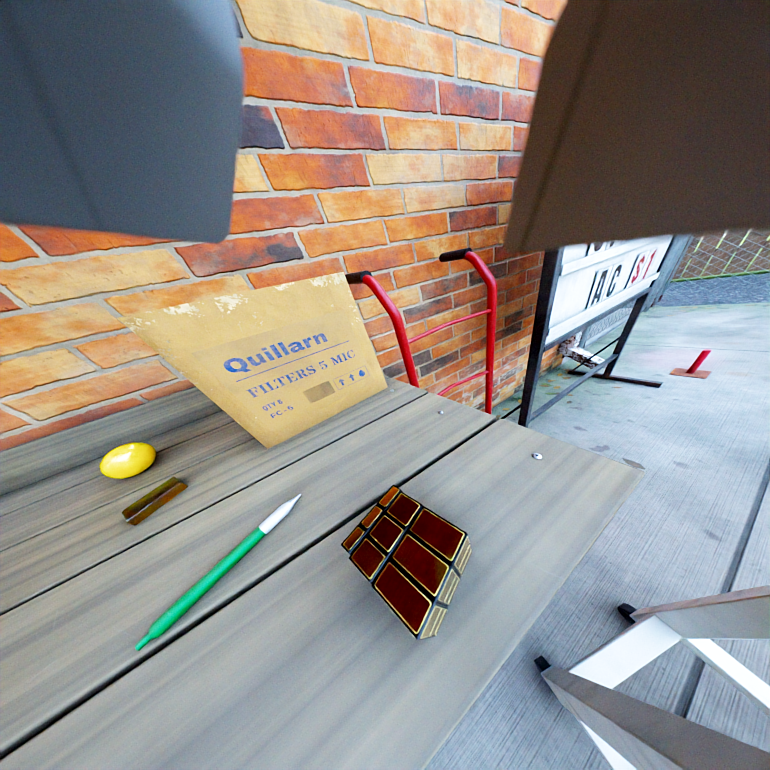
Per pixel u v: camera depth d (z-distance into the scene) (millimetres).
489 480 188
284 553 173
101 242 339
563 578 123
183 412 476
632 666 359
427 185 558
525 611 115
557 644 490
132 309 386
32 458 387
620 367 1390
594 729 265
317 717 100
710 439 830
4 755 117
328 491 219
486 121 566
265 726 101
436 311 757
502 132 601
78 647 148
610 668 362
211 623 142
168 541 210
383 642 117
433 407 312
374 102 435
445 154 548
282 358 278
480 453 216
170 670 127
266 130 378
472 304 836
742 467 720
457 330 856
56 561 221
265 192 410
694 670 424
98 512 277
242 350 249
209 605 152
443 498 183
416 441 255
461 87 503
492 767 388
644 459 821
